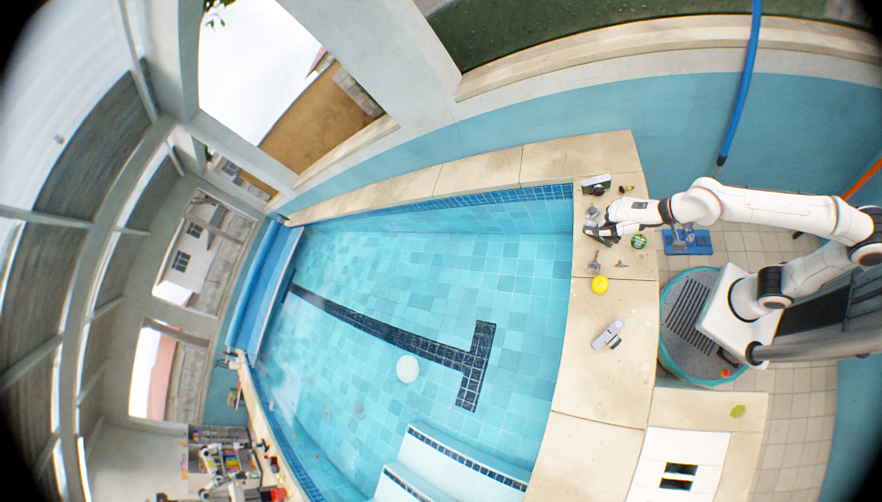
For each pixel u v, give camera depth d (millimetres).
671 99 565
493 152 1187
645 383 440
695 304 761
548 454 487
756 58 234
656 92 576
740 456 178
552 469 457
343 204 2089
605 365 526
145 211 1832
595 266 629
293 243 2955
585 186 735
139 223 1760
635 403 431
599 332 577
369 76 892
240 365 2302
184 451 1774
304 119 4630
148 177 1556
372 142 1364
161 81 807
